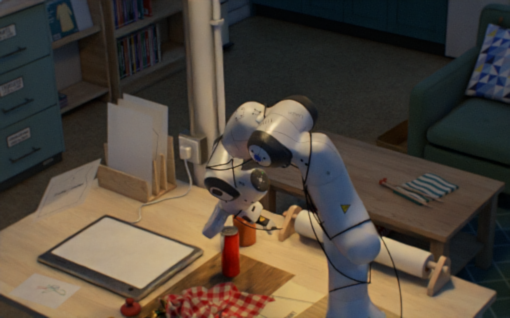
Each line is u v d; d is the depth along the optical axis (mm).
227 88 6741
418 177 4670
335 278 2739
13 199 5487
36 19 5407
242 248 3297
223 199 2940
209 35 3418
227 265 3120
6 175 5518
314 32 7630
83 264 3197
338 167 2570
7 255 3297
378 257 3127
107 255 3240
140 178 3591
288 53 7267
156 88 6771
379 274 3145
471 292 3049
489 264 4770
